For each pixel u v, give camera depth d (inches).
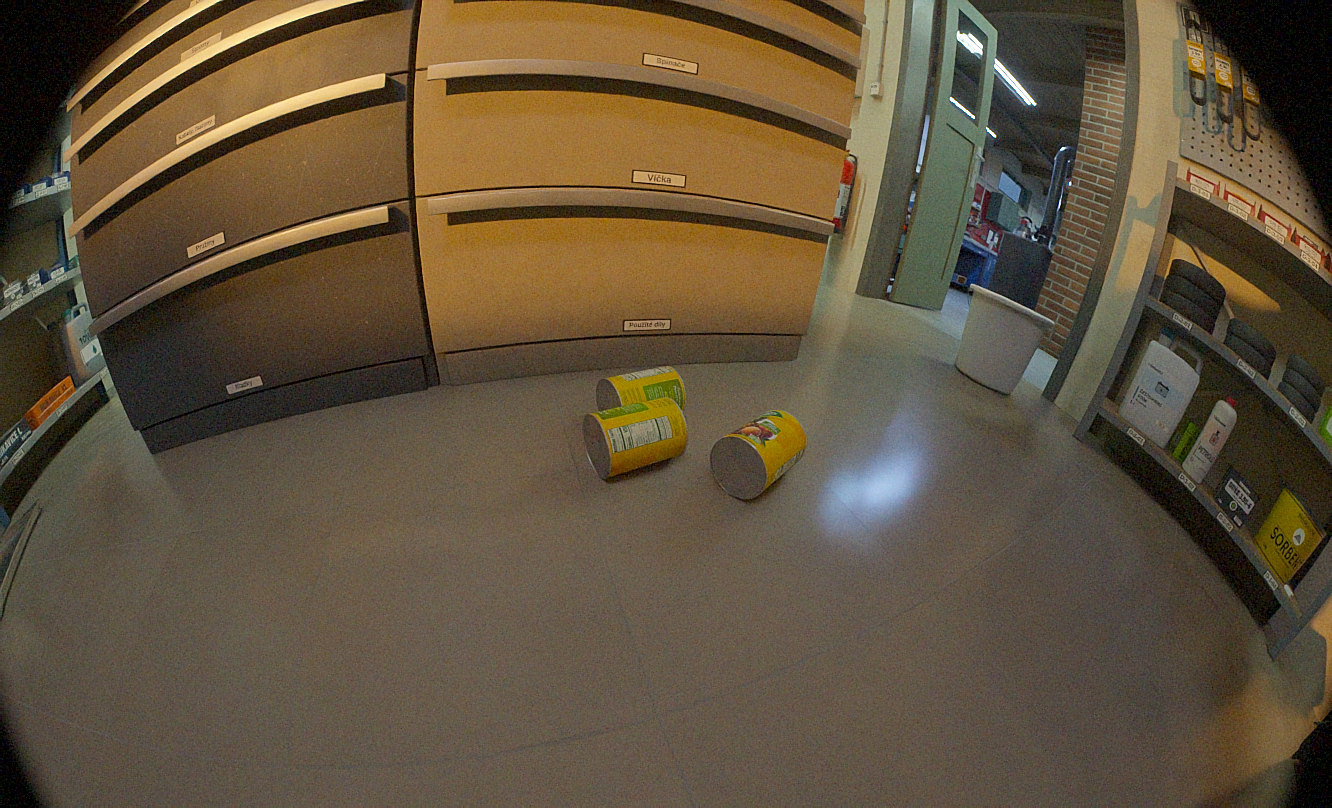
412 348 21.53
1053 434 30.73
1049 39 37.65
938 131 49.96
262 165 10.43
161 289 9.68
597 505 16.73
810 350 36.43
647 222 22.01
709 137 19.35
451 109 13.77
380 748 7.82
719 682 11.04
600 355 27.01
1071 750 7.69
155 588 8.34
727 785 8.55
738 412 24.41
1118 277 26.11
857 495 18.89
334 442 18.43
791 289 28.40
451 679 10.02
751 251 25.41
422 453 18.39
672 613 12.91
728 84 17.15
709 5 12.44
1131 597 13.24
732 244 24.67
